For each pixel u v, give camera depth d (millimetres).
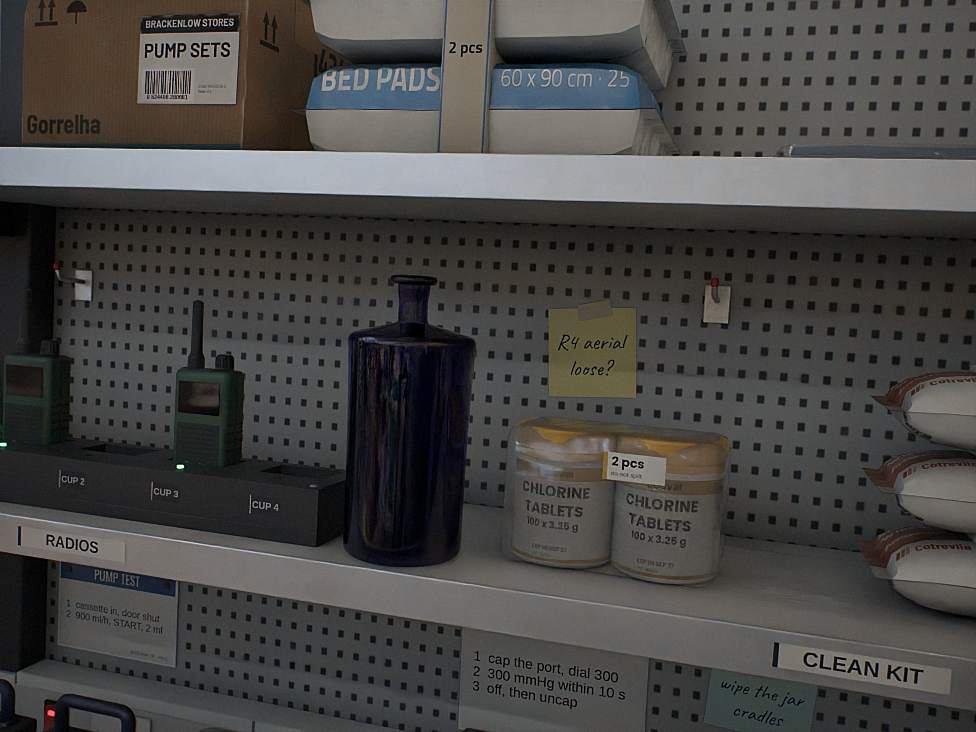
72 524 820
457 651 1041
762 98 917
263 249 1083
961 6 863
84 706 862
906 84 880
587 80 733
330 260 1060
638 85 726
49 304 1166
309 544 821
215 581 781
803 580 806
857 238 899
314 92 794
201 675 1139
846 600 756
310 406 1077
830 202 656
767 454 934
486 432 1017
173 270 1119
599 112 729
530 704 1017
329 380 1068
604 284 972
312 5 790
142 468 867
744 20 918
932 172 636
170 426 1132
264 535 834
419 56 791
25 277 1132
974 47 862
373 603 740
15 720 893
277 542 829
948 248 877
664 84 890
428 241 1025
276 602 1103
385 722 1071
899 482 719
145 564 800
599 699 994
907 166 640
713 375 945
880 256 894
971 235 839
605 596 731
